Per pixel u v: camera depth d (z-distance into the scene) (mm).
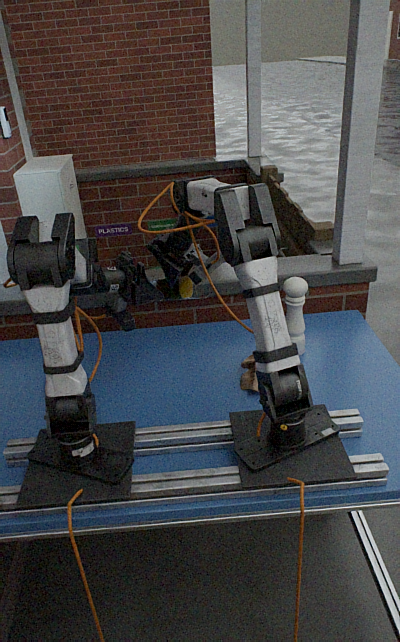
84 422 895
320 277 1427
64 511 872
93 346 1364
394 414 1035
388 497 874
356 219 1384
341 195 1374
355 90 1220
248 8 2491
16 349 1381
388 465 916
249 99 2698
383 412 1043
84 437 875
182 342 1347
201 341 1344
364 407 1061
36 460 918
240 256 842
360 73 1202
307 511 898
